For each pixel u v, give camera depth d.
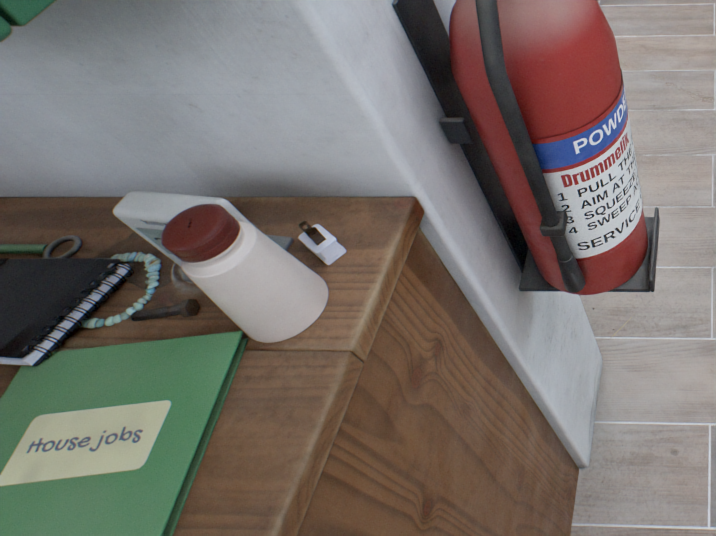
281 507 0.373
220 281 0.392
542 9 0.481
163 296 0.475
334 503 0.443
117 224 0.525
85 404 0.406
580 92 0.517
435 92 0.556
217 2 0.383
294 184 0.526
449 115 0.579
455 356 0.646
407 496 0.547
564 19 0.488
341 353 0.438
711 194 1.668
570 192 0.597
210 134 0.479
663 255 1.545
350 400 0.462
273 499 0.376
